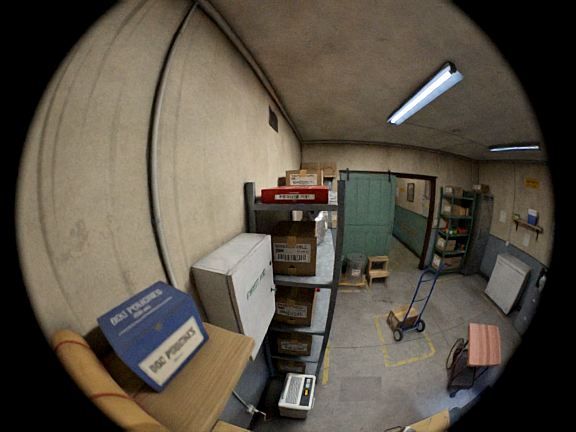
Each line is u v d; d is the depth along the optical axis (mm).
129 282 228
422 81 634
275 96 1162
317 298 1257
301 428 526
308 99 1290
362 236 3019
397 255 3755
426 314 1609
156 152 306
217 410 103
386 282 2605
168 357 145
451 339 942
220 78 495
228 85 560
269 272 732
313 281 842
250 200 806
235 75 595
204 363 188
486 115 498
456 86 469
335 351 1463
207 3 197
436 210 2564
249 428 489
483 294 1252
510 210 1003
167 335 160
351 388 914
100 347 91
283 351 1059
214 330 275
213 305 453
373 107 1295
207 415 86
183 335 190
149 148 283
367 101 1194
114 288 186
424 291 2138
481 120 627
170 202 369
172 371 139
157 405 64
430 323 1409
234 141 680
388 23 278
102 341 105
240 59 601
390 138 2278
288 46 593
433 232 2660
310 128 2186
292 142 2095
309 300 925
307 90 1122
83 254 129
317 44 564
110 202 198
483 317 839
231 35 431
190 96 374
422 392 497
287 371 1121
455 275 2211
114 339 87
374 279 2890
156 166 313
